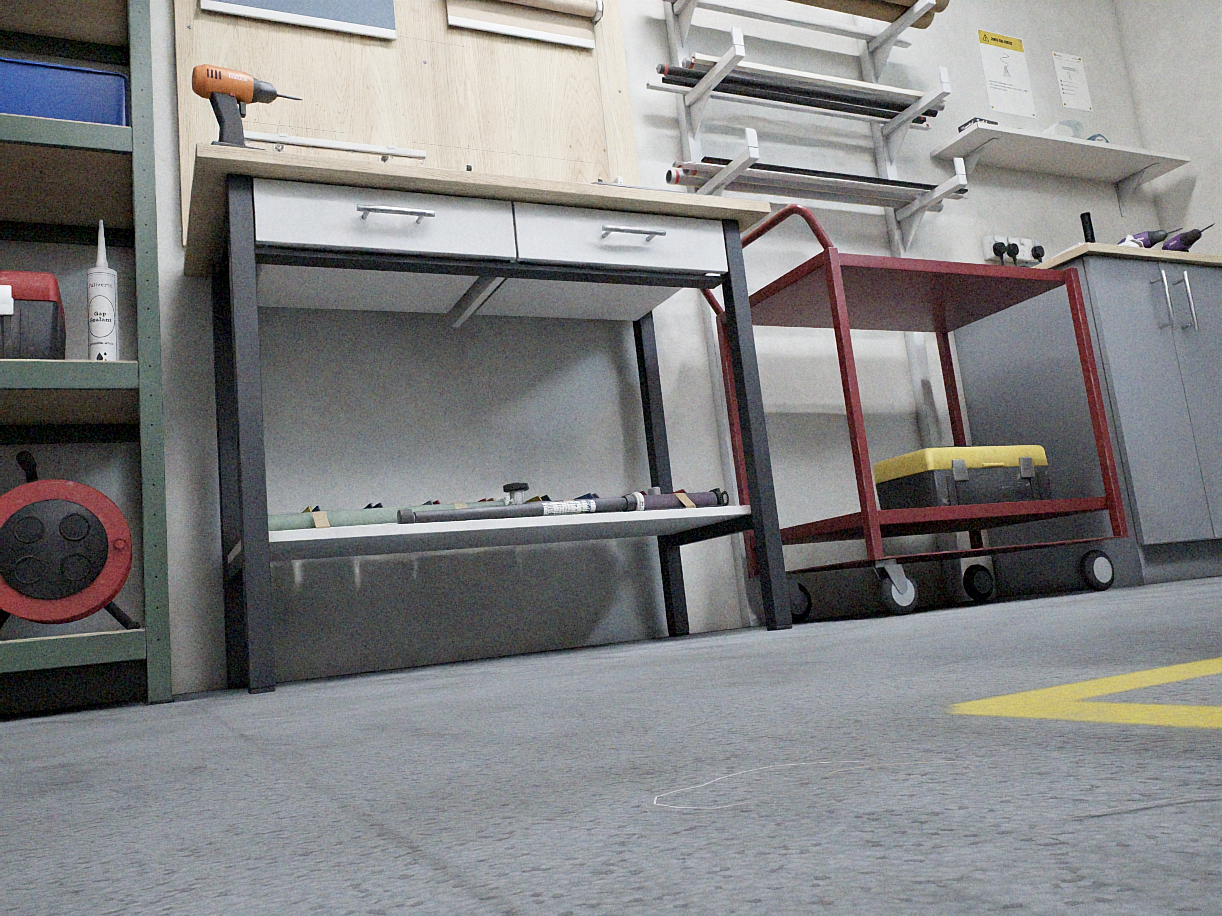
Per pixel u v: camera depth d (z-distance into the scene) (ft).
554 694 2.755
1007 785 0.927
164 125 7.109
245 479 5.264
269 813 1.219
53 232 6.601
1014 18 11.405
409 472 7.371
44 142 5.382
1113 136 11.757
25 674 6.106
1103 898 0.584
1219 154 11.131
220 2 7.339
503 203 6.244
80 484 5.539
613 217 6.570
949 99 10.671
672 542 7.767
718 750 1.350
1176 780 0.873
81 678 6.227
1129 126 11.927
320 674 6.831
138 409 6.651
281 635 6.773
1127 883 0.606
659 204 6.591
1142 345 8.654
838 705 1.741
